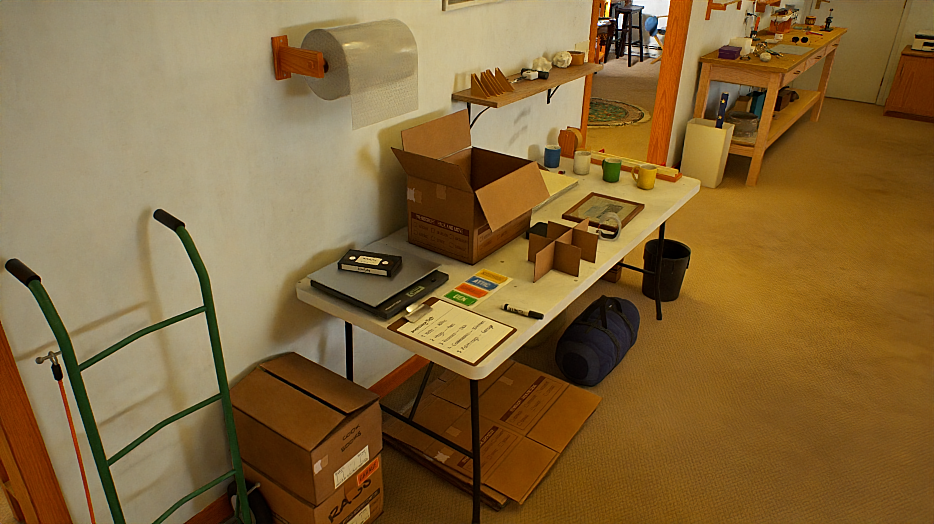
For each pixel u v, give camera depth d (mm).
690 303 3568
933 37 6563
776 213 4660
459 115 2562
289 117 2027
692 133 4997
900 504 2368
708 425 2719
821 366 3086
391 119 2405
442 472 2422
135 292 1774
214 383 2085
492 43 2782
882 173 5417
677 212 4650
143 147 1678
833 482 2455
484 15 2682
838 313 3499
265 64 1902
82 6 1472
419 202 2383
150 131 1681
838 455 2579
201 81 1756
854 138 6258
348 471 2044
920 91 6684
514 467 2414
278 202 2087
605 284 3736
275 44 1895
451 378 2882
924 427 2727
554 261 2315
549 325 3202
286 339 2289
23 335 1570
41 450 1673
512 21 2856
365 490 2169
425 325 1996
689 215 4607
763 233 4364
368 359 2707
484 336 1949
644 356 3136
